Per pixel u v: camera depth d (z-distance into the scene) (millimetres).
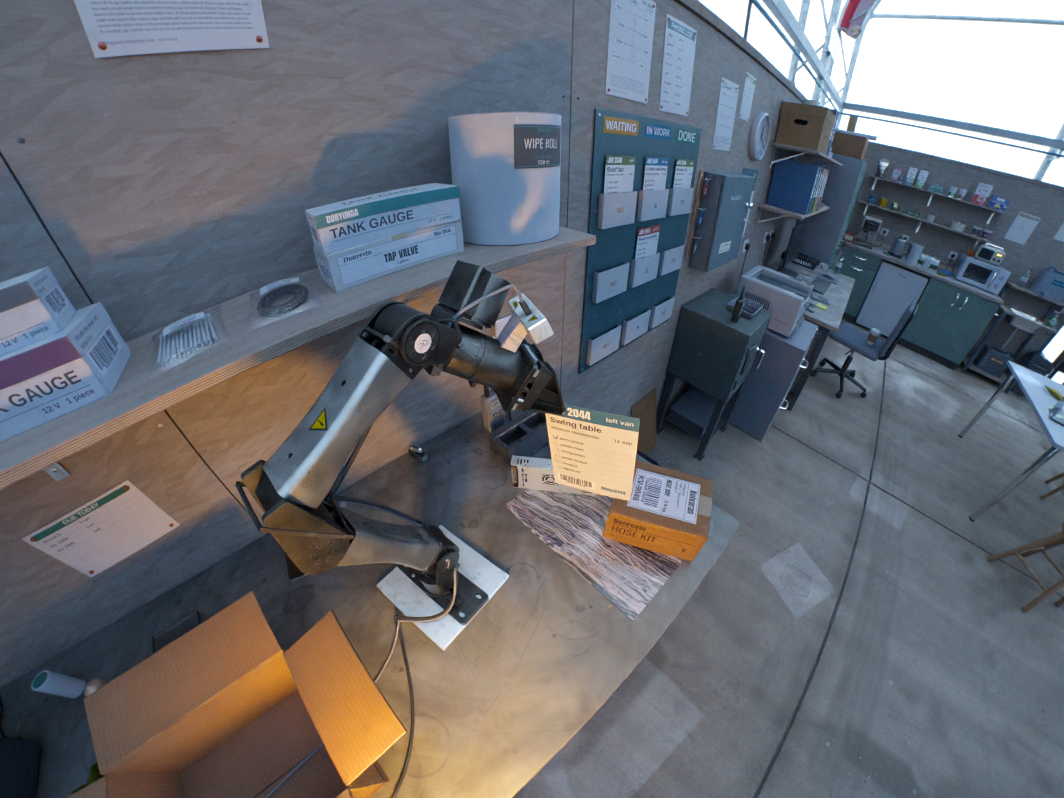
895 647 1088
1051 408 1262
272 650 391
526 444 889
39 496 334
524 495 817
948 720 830
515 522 762
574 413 548
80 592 411
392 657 523
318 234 409
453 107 572
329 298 442
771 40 1917
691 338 1754
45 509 344
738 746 920
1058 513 1446
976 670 935
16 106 193
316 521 314
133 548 467
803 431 2213
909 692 941
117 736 258
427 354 364
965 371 2892
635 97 855
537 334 421
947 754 749
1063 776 588
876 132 3061
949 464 1881
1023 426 2154
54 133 227
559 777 888
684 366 1860
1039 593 1109
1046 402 1326
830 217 2724
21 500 316
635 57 777
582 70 705
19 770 242
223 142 363
